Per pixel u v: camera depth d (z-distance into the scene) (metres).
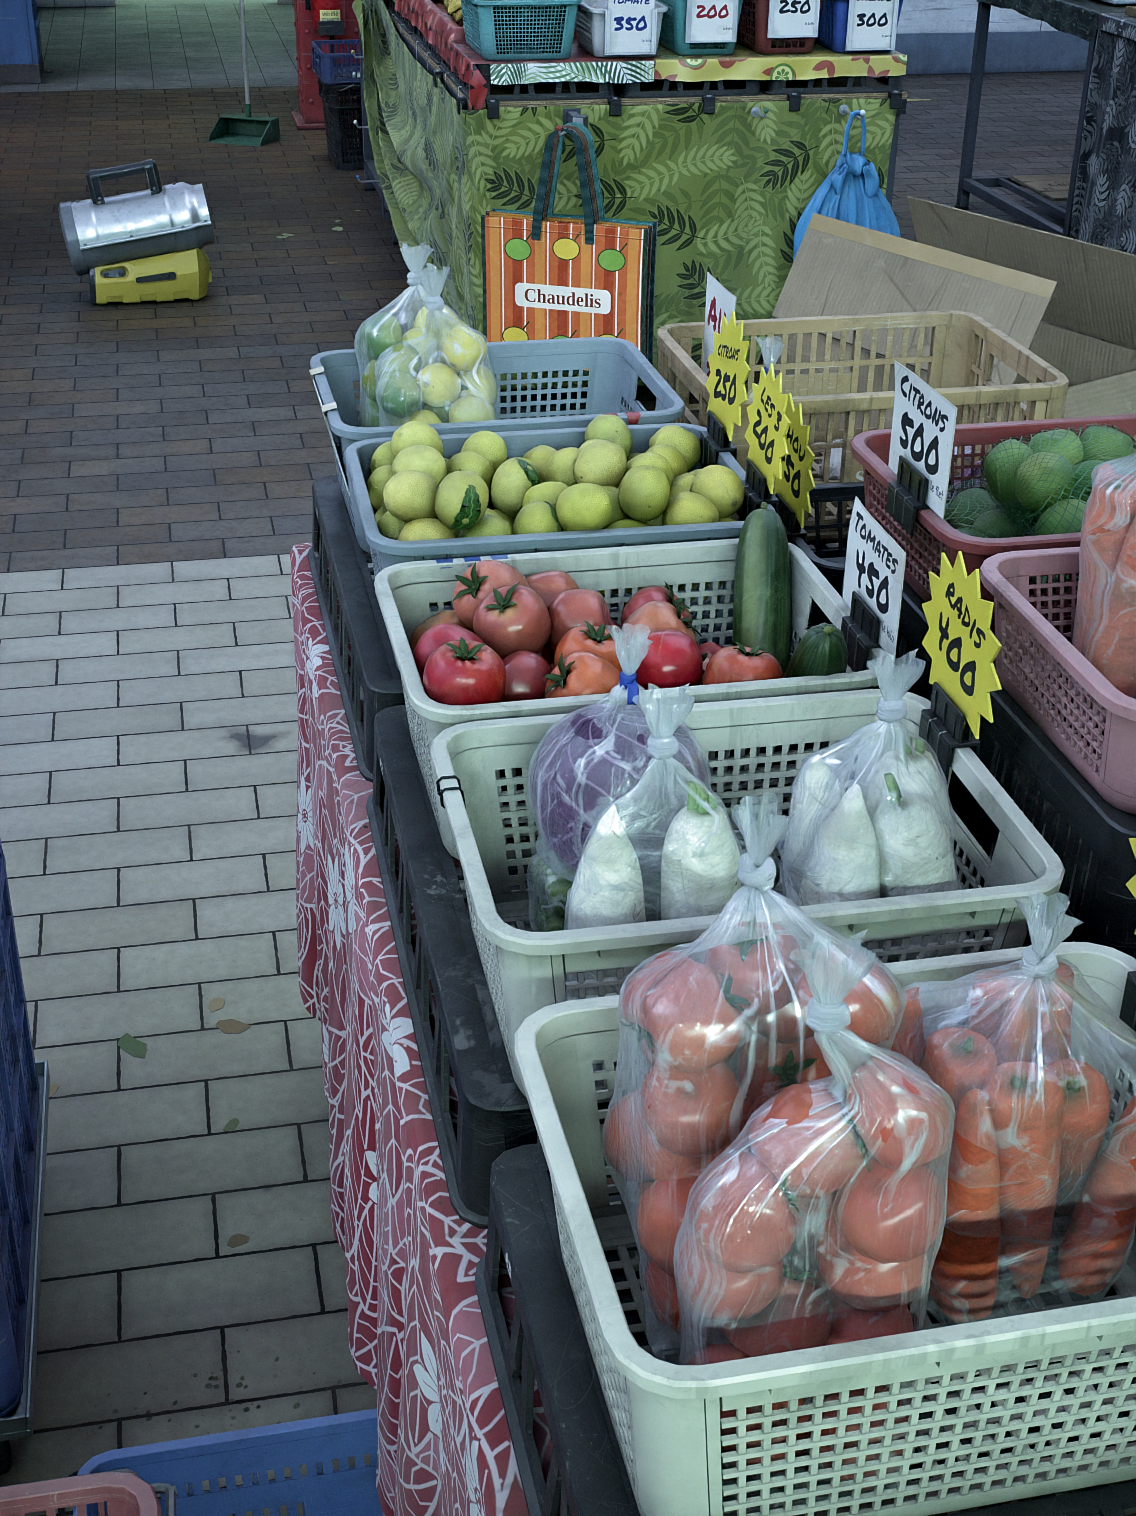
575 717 1.296
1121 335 2.748
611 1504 0.952
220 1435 1.871
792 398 1.975
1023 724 1.368
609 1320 0.859
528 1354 1.072
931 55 10.771
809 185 5.258
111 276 6.309
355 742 1.845
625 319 4.994
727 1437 0.871
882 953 1.197
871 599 1.496
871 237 2.744
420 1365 1.388
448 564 1.628
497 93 5.103
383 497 1.824
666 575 1.675
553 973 1.152
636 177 5.150
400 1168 1.531
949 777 1.359
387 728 1.680
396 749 1.646
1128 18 6.372
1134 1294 1.079
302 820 2.313
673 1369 0.834
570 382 2.238
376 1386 1.847
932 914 1.172
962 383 2.301
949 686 1.360
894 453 1.549
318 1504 1.925
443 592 1.637
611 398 2.245
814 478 2.216
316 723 2.056
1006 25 10.792
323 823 2.106
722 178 5.199
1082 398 2.608
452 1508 1.264
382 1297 1.641
